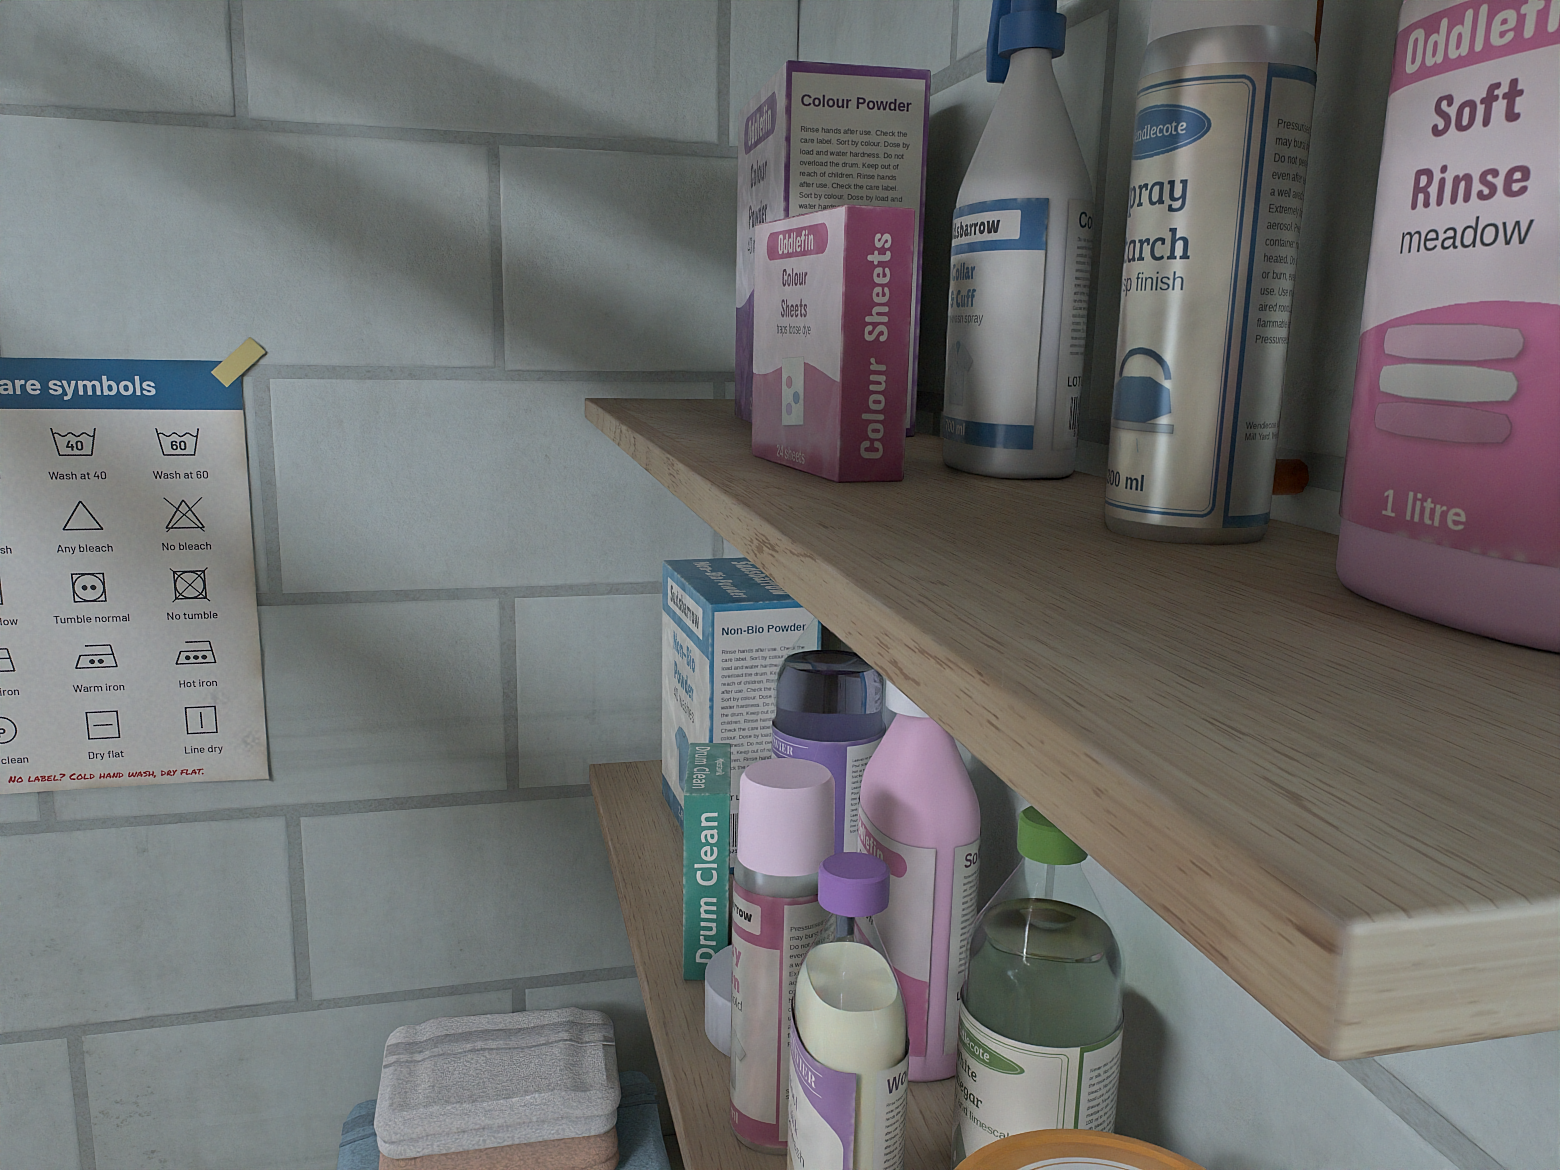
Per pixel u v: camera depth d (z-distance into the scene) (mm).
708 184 1225
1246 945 167
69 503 1142
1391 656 274
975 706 258
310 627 1223
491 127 1165
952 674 270
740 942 658
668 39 1188
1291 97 390
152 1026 1270
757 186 865
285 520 1195
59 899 1218
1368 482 326
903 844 710
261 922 1273
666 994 833
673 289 1238
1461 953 153
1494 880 160
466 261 1186
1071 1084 540
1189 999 584
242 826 1247
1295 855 167
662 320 1242
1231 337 402
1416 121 305
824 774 654
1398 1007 152
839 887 530
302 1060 1316
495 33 1149
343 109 1131
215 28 1093
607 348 1234
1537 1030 160
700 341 1256
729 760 887
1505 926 154
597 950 1373
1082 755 212
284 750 1242
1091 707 231
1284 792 190
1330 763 204
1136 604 322
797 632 991
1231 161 391
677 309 1243
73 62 1072
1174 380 410
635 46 1182
